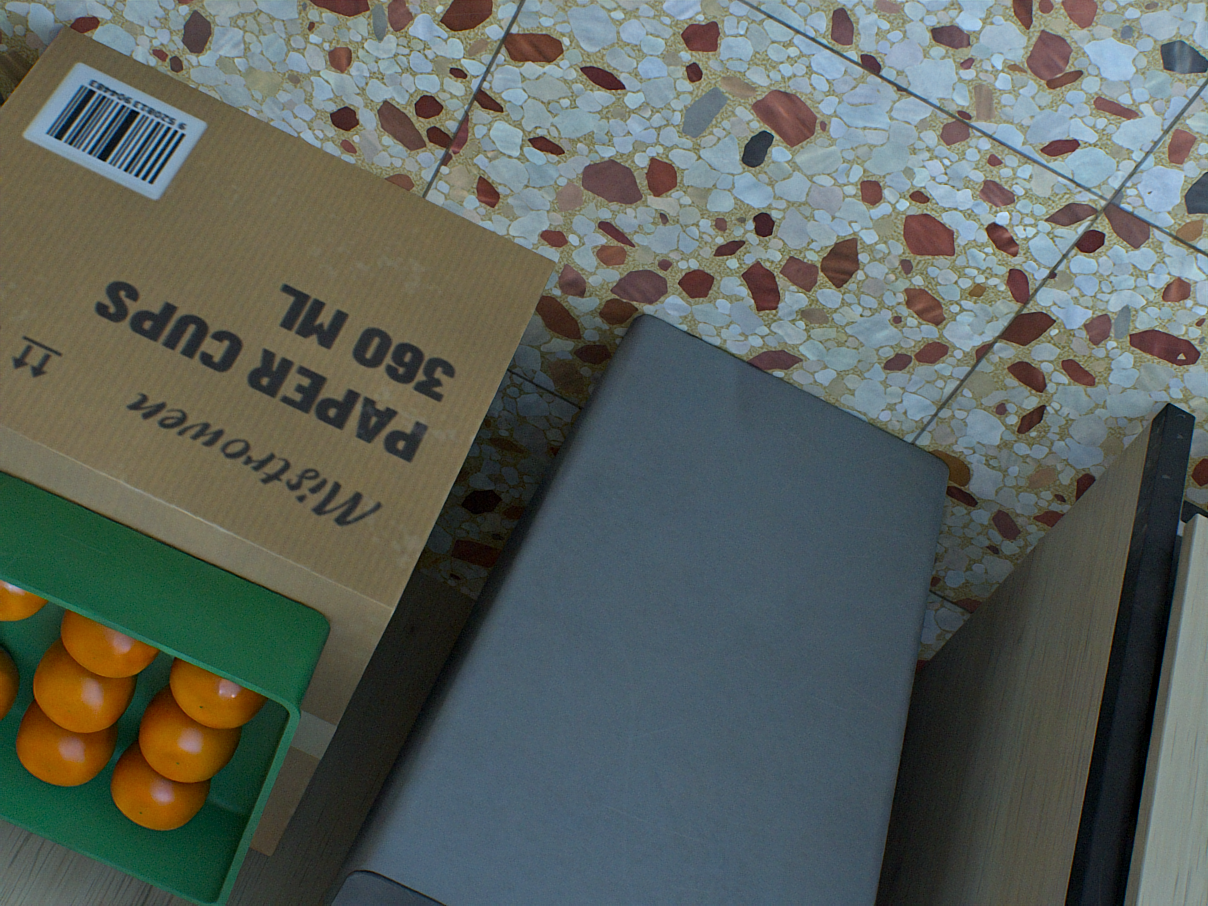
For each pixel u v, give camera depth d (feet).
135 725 6.226
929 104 5.859
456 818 5.265
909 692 6.028
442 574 7.554
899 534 6.365
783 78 5.926
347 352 6.078
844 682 5.952
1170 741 5.456
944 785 6.460
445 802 5.281
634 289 6.528
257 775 6.226
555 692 5.593
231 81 6.423
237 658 5.533
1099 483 6.487
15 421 5.597
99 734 6.056
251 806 6.323
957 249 6.134
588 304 6.611
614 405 6.277
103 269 5.971
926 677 7.135
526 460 7.098
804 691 5.884
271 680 5.523
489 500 7.261
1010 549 6.798
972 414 6.496
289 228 6.272
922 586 6.275
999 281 6.166
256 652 5.562
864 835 5.663
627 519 6.032
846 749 5.814
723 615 5.945
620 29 5.961
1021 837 5.705
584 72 6.081
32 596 5.650
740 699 5.790
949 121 5.876
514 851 5.266
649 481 6.146
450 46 6.142
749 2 5.803
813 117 5.980
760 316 6.469
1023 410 6.437
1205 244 5.913
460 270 6.391
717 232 6.313
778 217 6.223
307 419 5.899
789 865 5.524
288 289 6.140
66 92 6.298
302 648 5.612
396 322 6.198
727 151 6.125
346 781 7.014
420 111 6.314
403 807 5.239
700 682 5.778
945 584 6.965
